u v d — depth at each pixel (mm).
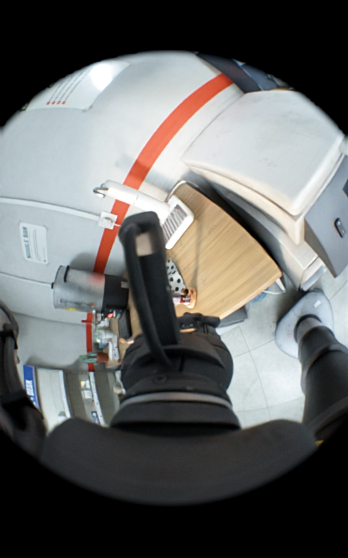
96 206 490
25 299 737
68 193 381
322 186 63
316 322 256
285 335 490
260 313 851
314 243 123
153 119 240
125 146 317
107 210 527
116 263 816
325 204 74
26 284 631
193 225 366
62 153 225
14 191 194
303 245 227
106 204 502
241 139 150
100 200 475
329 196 62
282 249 327
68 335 1206
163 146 353
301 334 282
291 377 476
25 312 873
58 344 1051
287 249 272
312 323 266
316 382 58
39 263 573
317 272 246
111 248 711
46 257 569
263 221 340
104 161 340
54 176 285
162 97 149
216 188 452
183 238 395
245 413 617
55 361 901
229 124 170
